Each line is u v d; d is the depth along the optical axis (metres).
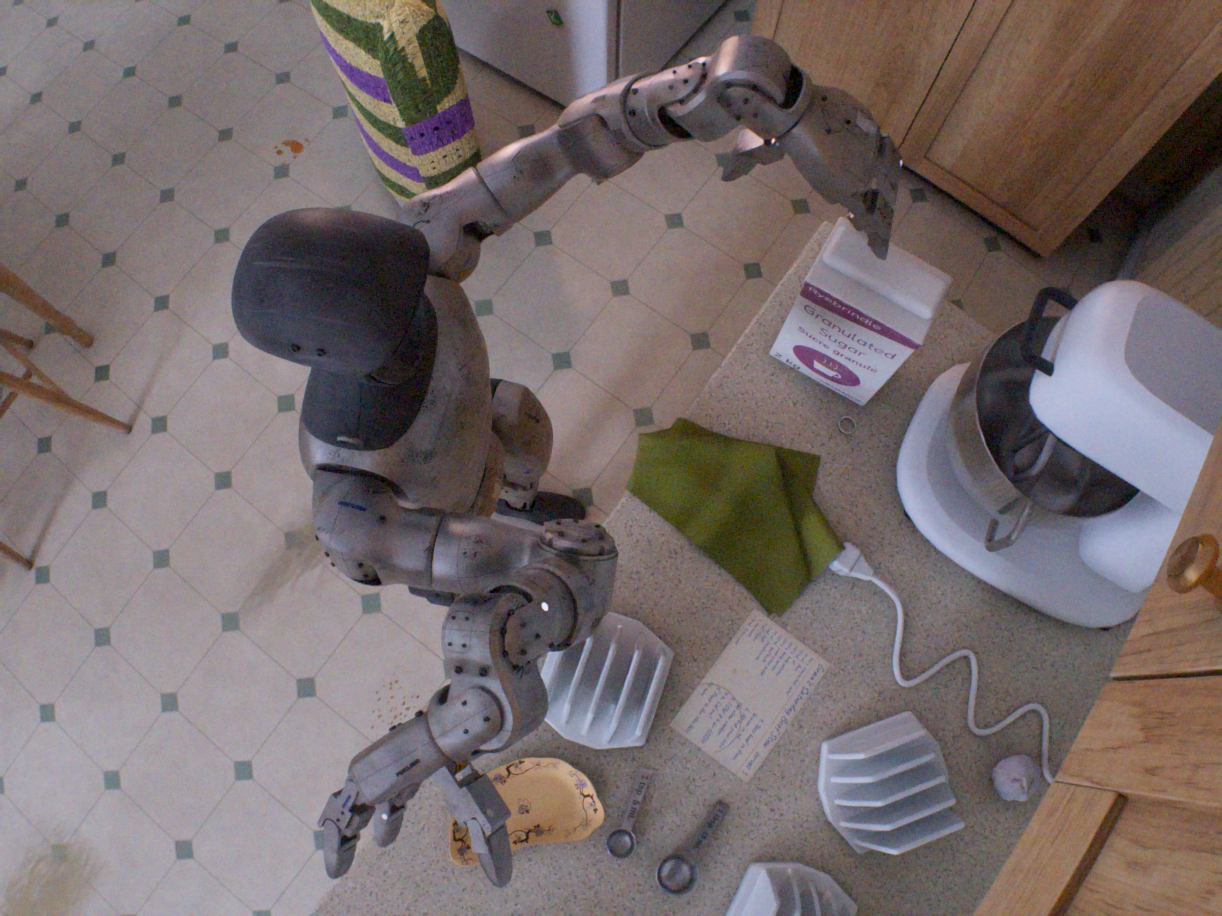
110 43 2.201
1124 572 0.801
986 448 0.708
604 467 1.840
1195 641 0.334
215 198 2.036
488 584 0.666
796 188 2.038
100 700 1.692
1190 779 0.278
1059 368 0.611
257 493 1.823
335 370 0.556
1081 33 1.330
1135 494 0.698
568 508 1.788
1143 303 0.577
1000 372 0.842
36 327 1.941
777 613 0.856
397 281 0.528
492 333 1.928
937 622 0.854
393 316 0.527
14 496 1.819
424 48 1.352
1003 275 1.976
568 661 0.831
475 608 0.524
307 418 0.687
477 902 0.778
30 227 2.025
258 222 2.014
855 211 0.642
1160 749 0.310
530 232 2.000
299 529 1.801
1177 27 1.181
